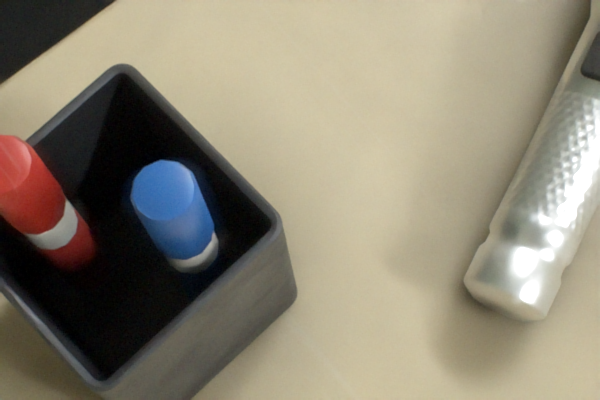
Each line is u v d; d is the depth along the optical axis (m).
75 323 0.479
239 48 0.509
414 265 0.484
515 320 0.477
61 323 0.478
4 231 0.433
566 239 0.456
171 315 0.478
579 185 0.458
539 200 0.457
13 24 0.675
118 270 0.483
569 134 0.461
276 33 0.510
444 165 0.494
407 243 0.486
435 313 0.479
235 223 0.464
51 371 0.478
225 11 0.513
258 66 0.507
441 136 0.497
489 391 0.471
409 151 0.496
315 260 0.486
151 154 0.479
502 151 0.494
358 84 0.503
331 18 0.511
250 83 0.505
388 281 0.483
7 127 0.504
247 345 0.474
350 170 0.494
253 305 0.434
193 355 0.424
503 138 0.496
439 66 0.504
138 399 0.413
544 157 0.462
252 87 0.505
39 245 0.405
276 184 0.494
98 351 0.476
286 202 0.492
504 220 0.460
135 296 0.481
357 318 0.479
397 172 0.494
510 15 0.509
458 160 0.494
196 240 0.372
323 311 0.481
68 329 0.478
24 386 0.477
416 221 0.488
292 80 0.505
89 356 0.474
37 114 0.505
